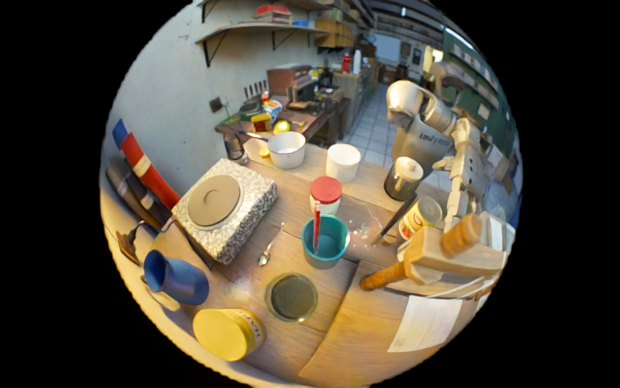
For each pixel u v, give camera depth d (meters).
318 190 0.358
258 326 0.197
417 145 0.427
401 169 0.370
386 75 5.098
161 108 0.503
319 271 0.308
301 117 0.915
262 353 0.170
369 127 2.514
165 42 0.278
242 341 0.127
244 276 0.293
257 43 0.877
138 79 0.261
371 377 0.084
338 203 0.392
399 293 0.257
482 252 0.069
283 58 1.219
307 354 0.177
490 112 1.286
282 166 0.509
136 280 0.109
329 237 0.356
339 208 0.418
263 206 0.367
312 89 0.939
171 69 0.442
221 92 0.837
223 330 0.134
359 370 0.114
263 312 0.242
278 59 1.169
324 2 1.037
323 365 0.136
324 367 0.132
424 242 0.090
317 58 1.765
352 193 0.451
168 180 0.684
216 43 0.600
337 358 0.147
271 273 0.303
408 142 0.444
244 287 0.276
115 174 0.233
